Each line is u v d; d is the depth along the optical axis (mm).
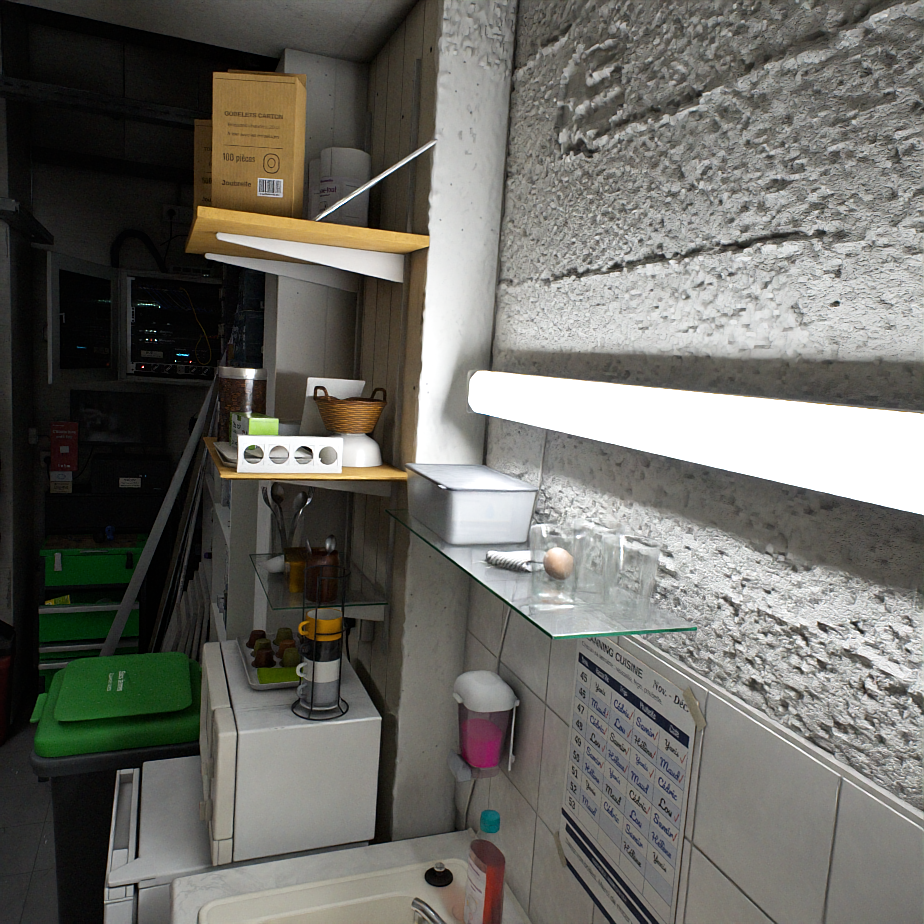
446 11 1516
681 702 1022
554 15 1416
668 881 1044
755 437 813
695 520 1025
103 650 3304
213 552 3242
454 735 1761
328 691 1618
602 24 1266
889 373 762
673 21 1091
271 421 1692
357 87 2059
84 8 1855
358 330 2088
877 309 776
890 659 756
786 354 884
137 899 1577
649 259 1137
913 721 734
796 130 879
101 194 4162
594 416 1111
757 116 934
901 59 760
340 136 2062
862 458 692
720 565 980
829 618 824
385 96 1899
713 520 994
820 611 833
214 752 1582
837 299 822
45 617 3597
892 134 767
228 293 3341
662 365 1101
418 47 1661
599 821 1204
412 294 1676
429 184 1581
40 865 2828
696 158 1035
